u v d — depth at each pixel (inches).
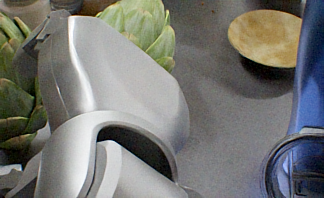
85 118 9.45
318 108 15.85
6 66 15.46
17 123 16.05
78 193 8.03
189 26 24.46
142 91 11.05
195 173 18.63
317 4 14.20
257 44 23.38
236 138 19.83
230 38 22.49
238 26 23.48
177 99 12.14
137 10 18.81
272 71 22.54
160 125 10.71
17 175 12.16
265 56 22.83
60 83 10.52
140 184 8.28
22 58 14.51
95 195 7.91
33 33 14.19
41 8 19.47
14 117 15.91
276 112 20.86
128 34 18.25
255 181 18.48
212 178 18.50
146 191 8.29
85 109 9.92
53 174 8.56
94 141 8.96
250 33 23.68
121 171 8.14
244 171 18.77
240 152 19.37
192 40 23.75
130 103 10.38
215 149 19.42
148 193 8.30
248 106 21.03
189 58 22.89
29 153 18.92
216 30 24.34
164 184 8.75
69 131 9.31
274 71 22.55
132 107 10.34
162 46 18.86
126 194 8.02
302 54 15.55
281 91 21.70
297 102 16.69
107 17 18.84
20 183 11.71
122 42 12.01
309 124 16.61
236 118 20.55
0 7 19.37
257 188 18.27
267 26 24.00
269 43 23.47
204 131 20.02
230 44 23.68
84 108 9.93
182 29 24.28
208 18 24.96
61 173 8.43
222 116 20.59
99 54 10.86
